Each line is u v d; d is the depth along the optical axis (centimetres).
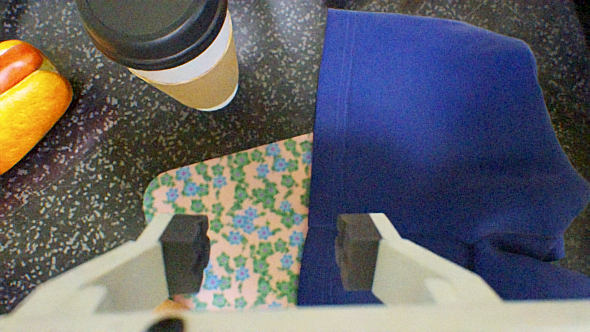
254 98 22.9
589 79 23.8
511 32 24.2
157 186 21.5
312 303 20.2
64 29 23.3
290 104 22.9
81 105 22.5
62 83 19.9
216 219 21.3
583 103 23.5
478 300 6.0
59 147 22.0
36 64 18.6
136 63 12.9
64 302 5.5
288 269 21.0
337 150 21.8
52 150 22.0
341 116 22.3
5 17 23.3
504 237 18.9
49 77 19.0
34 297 5.6
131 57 12.7
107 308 5.8
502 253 18.2
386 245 7.9
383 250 8.1
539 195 18.2
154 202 21.4
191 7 12.1
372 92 22.7
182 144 22.3
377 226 8.8
